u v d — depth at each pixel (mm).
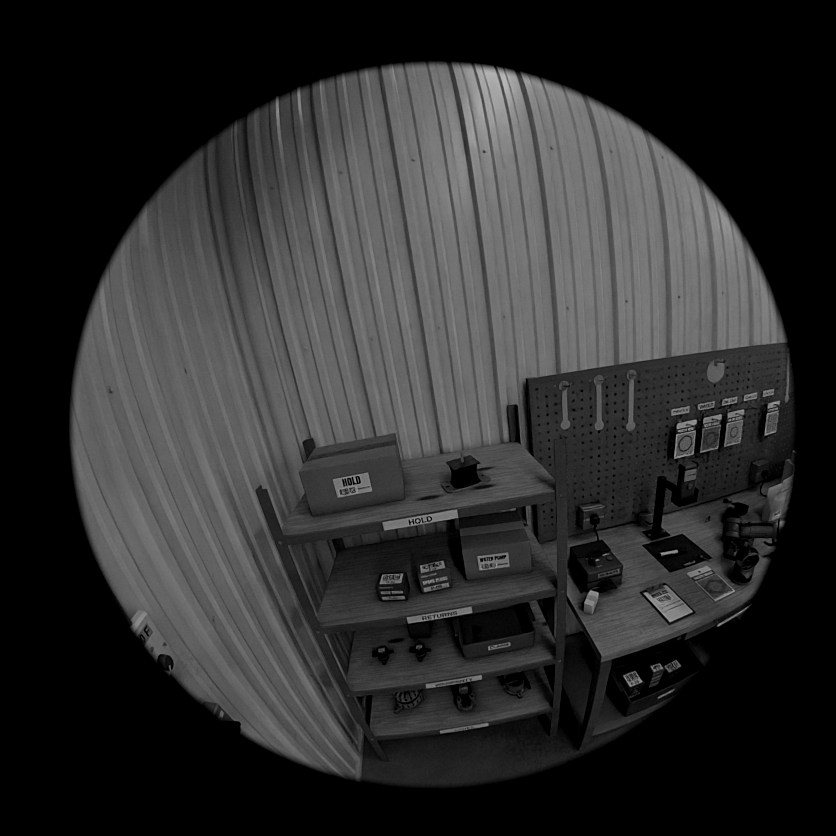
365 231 1099
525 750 1278
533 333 1247
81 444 458
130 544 543
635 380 1272
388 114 977
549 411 1285
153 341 696
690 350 1306
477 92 978
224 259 1026
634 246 1164
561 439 867
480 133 1027
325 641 1025
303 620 1212
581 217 1131
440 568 1087
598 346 1272
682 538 1307
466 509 914
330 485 965
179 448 738
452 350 1239
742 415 1263
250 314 1136
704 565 1133
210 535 793
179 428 756
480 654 1189
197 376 848
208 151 896
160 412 692
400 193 1066
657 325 1260
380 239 1116
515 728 1402
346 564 1314
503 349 1249
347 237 1105
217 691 644
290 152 1003
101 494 491
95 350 499
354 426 1299
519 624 1309
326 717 1155
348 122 983
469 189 1084
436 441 1348
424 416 1312
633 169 1081
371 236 1111
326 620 1036
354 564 1308
